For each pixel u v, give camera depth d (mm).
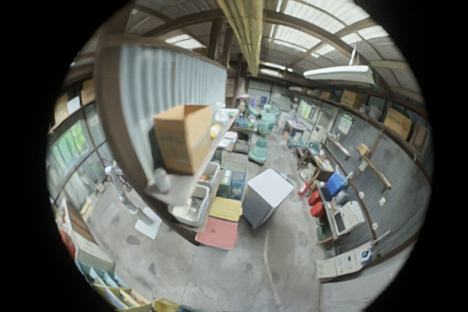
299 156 3312
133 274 477
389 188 473
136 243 929
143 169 362
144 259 791
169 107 454
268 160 3185
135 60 151
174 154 432
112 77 105
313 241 1392
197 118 409
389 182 526
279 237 1505
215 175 837
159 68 281
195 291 678
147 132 369
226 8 154
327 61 1033
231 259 1181
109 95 126
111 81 109
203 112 449
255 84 4888
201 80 671
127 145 260
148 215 1396
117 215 1105
